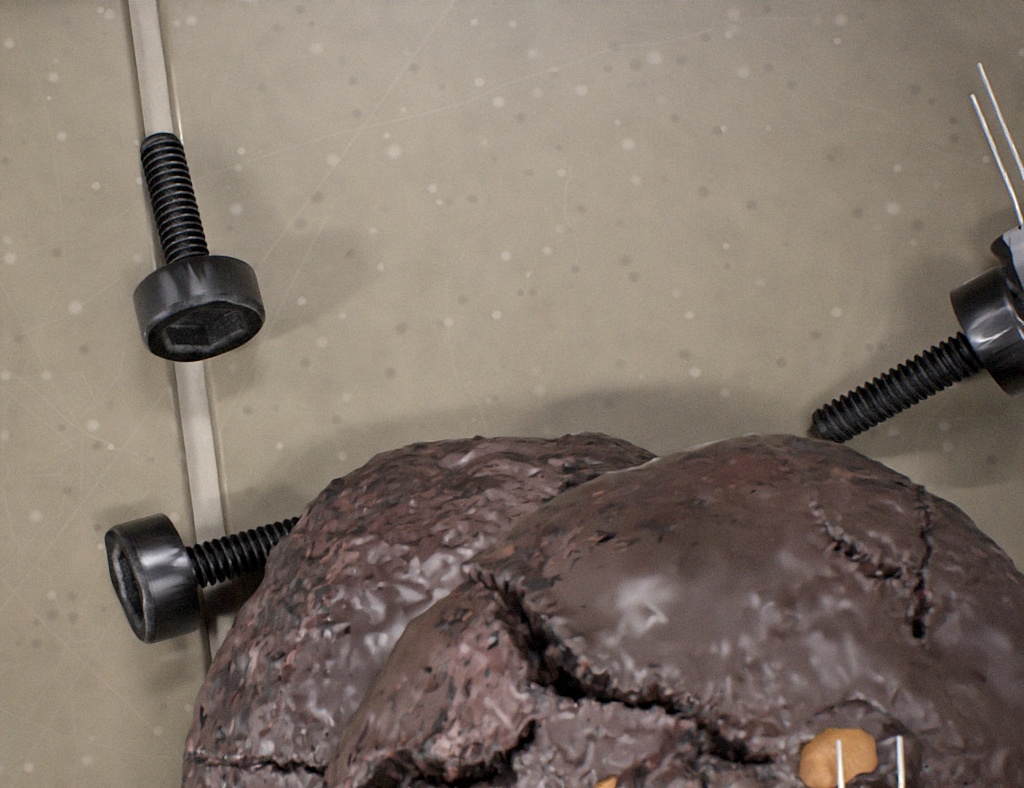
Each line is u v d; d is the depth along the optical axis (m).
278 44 0.355
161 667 0.338
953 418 0.343
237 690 0.304
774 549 0.276
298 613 0.303
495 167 0.351
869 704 0.272
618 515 0.277
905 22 0.355
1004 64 0.354
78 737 0.336
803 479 0.284
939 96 0.353
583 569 0.272
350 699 0.297
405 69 0.354
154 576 0.322
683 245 0.349
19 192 0.351
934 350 0.331
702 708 0.266
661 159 0.351
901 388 0.333
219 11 0.356
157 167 0.344
